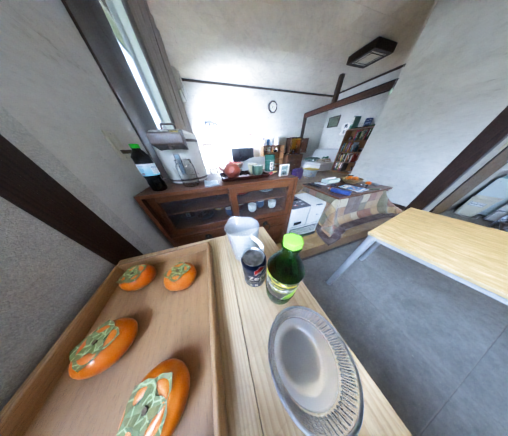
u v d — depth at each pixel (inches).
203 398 6.29
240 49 71.14
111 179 16.93
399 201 62.35
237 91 112.77
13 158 8.85
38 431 5.68
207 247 14.22
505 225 53.70
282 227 36.44
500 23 34.18
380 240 22.57
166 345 8.05
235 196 24.26
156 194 19.02
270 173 28.36
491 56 36.12
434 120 47.46
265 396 6.43
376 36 65.83
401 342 27.14
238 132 132.92
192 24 55.98
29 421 5.82
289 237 5.79
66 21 16.25
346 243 52.29
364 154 71.55
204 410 6.00
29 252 8.61
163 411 5.05
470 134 41.69
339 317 31.42
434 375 23.17
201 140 126.29
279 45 69.34
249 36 63.06
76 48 16.72
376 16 55.45
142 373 7.06
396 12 54.06
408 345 26.70
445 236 21.57
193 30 58.80
